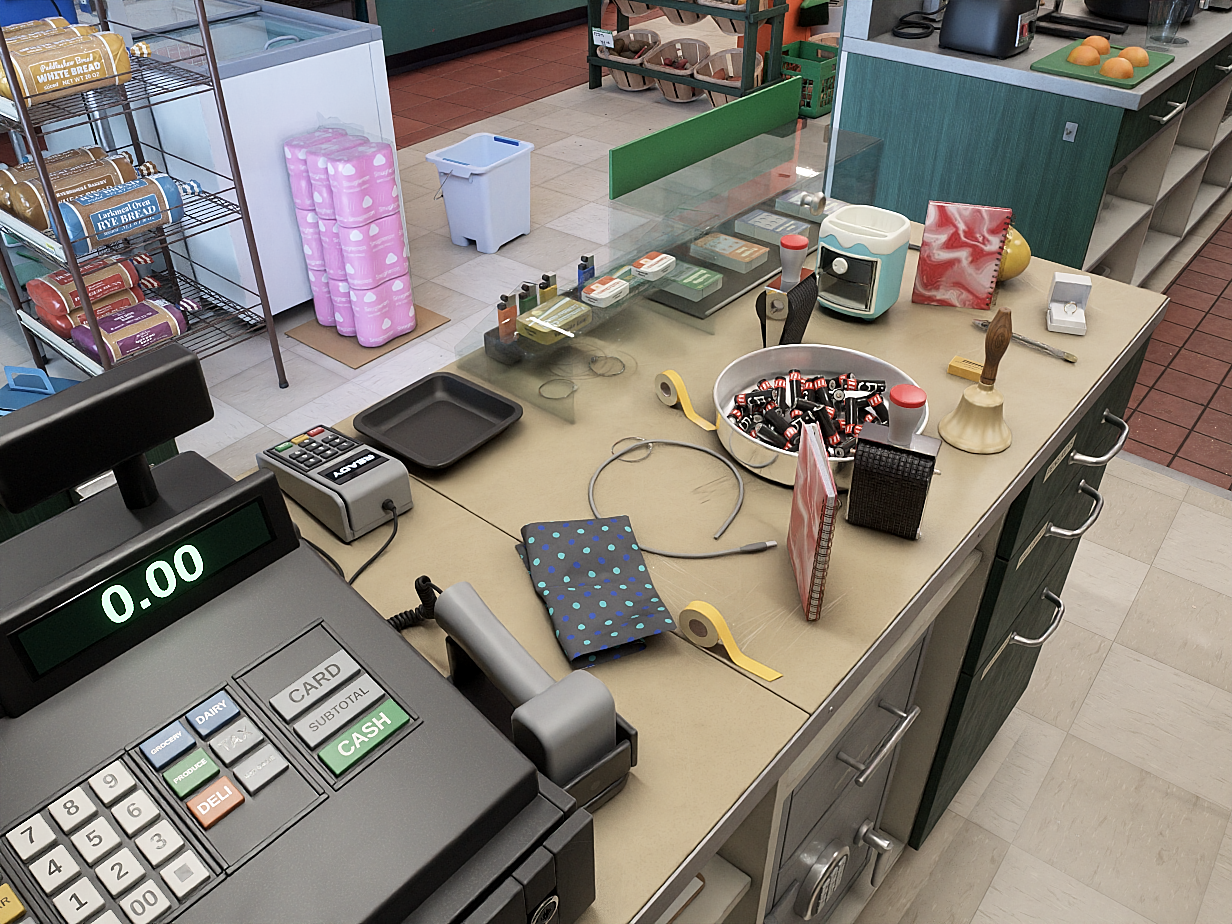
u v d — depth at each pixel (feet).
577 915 2.163
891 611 2.997
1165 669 6.741
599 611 2.944
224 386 9.723
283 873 1.770
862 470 3.119
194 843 1.767
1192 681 6.651
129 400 2.150
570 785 2.315
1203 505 8.183
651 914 2.286
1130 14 9.144
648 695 2.741
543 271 11.752
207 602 2.112
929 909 5.368
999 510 3.488
